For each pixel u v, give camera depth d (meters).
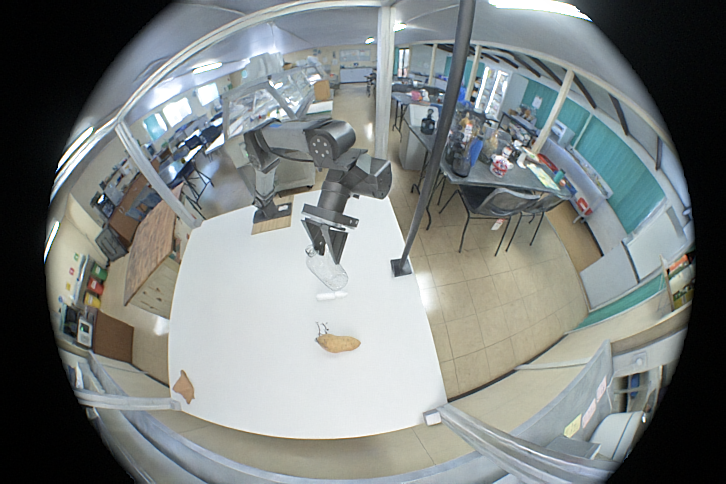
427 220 1.757
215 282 0.556
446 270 1.492
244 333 0.475
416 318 0.516
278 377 0.419
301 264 0.600
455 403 0.866
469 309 1.321
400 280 0.575
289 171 1.634
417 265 1.514
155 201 1.202
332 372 0.438
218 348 0.438
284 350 0.461
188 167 1.815
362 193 0.309
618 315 0.465
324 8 0.145
